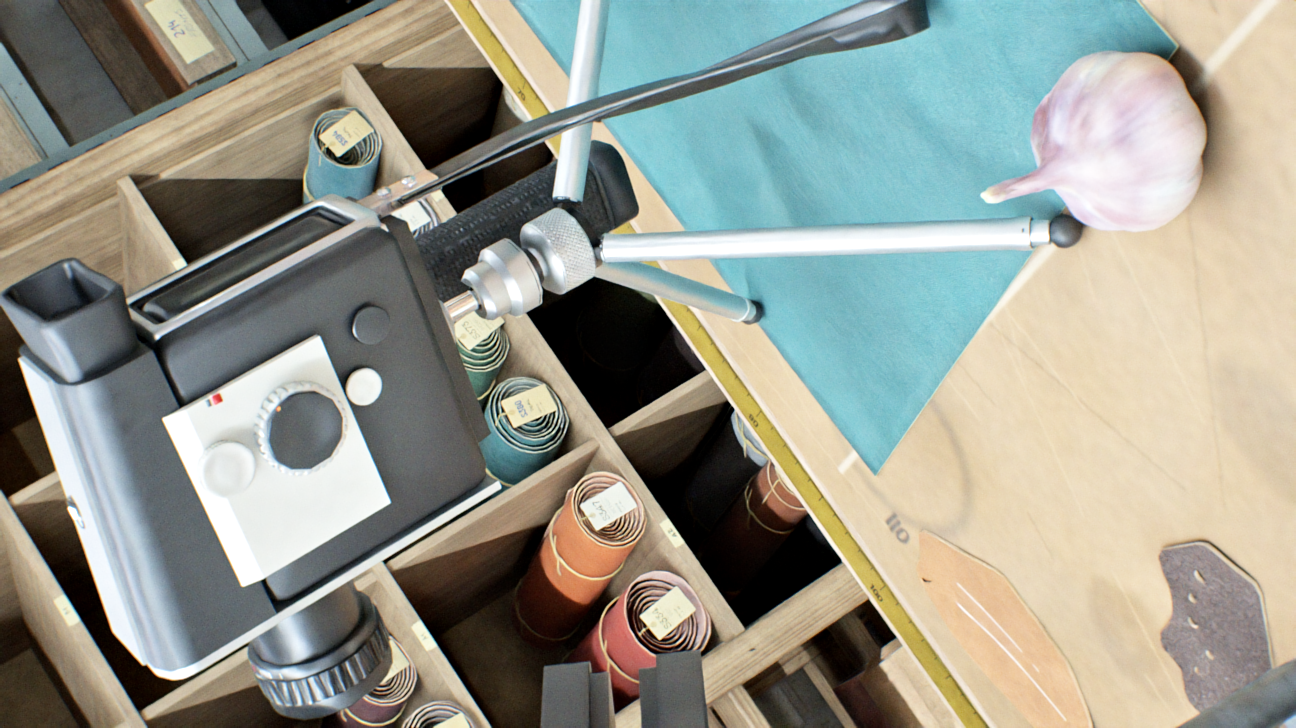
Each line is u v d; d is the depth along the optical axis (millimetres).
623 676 2446
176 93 2915
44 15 3090
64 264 687
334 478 695
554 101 1011
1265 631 728
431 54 2598
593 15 773
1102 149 610
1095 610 820
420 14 2532
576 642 2836
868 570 974
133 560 671
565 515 2379
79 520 698
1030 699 893
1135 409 729
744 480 2652
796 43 722
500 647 2869
